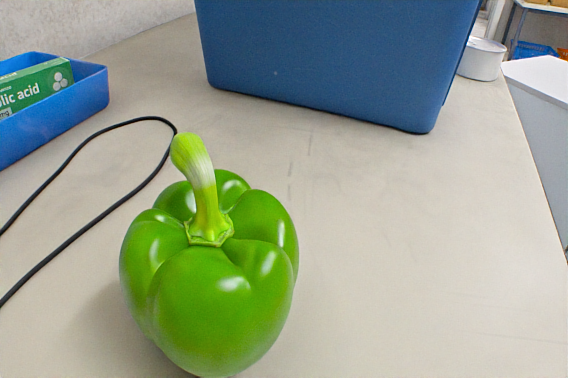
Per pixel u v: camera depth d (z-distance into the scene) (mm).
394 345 196
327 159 342
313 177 319
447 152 361
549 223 279
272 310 140
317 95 407
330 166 333
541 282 231
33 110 323
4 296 204
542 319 208
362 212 285
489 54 511
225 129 381
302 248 254
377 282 231
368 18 337
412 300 220
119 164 327
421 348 194
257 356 154
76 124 380
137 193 295
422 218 281
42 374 173
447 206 293
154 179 310
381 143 369
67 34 547
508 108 460
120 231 260
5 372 172
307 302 219
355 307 216
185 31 688
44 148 346
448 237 265
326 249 253
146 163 329
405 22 325
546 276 235
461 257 249
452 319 209
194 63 541
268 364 187
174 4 777
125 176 312
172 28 707
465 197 304
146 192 296
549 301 218
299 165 333
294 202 292
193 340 132
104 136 366
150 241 141
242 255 144
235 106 425
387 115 386
